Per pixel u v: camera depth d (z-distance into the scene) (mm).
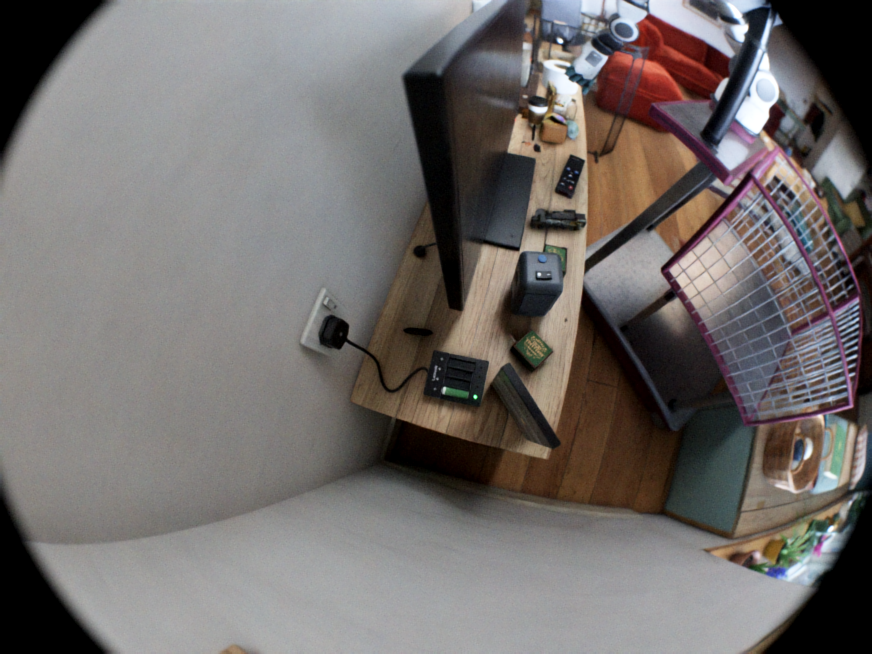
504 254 651
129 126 82
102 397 113
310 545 298
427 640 170
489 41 212
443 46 159
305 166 288
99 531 74
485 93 262
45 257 51
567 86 823
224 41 110
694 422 835
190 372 208
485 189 440
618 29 298
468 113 221
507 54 332
